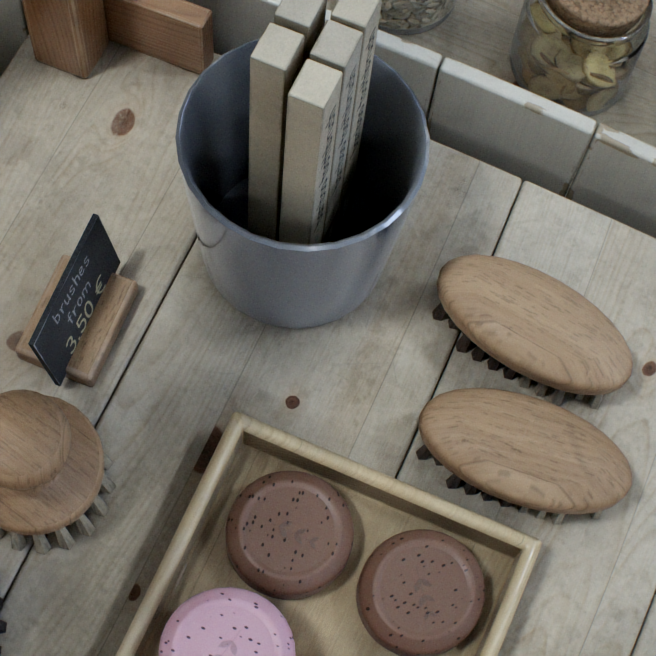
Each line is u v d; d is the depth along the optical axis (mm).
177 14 714
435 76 743
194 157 649
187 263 714
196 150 650
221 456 643
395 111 636
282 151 588
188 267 713
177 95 753
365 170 700
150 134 744
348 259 607
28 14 717
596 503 622
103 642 641
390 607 613
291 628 633
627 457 666
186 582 643
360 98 594
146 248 718
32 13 714
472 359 689
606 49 893
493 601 634
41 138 746
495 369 685
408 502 636
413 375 687
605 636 632
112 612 647
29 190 734
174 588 642
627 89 932
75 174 736
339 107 553
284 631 589
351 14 533
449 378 685
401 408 680
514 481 624
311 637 631
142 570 654
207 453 675
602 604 638
